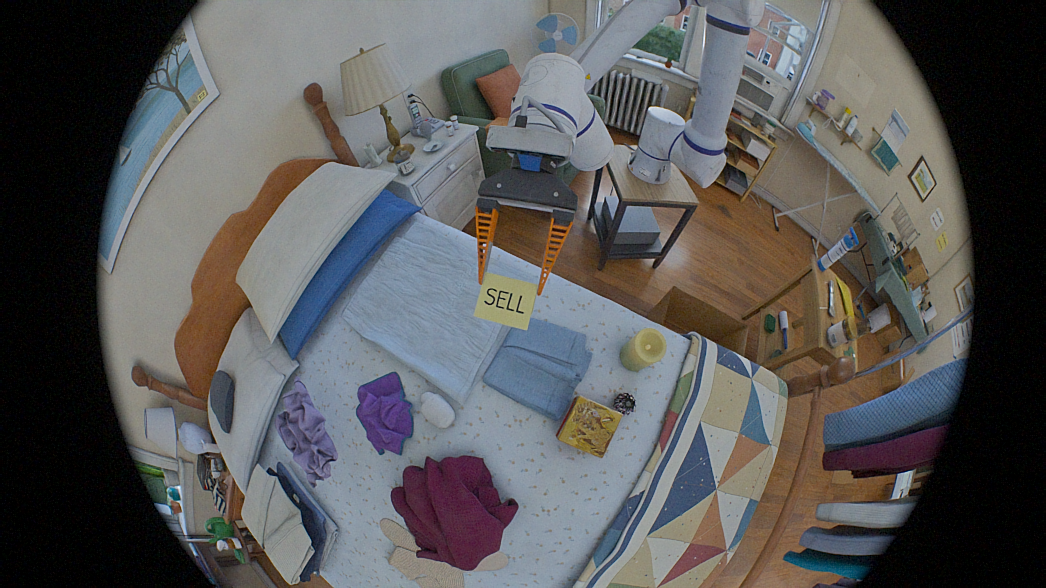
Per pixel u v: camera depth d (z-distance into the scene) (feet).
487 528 1.065
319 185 1.863
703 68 1.330
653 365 1.832
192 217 0.858
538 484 1.441
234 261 1.570
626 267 4.542
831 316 1.687
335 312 2.100
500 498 1.392
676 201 2.948
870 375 2.543
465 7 2.722
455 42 3.193
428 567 1.007
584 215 5.156
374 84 1.922
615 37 1.113
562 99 0.904
